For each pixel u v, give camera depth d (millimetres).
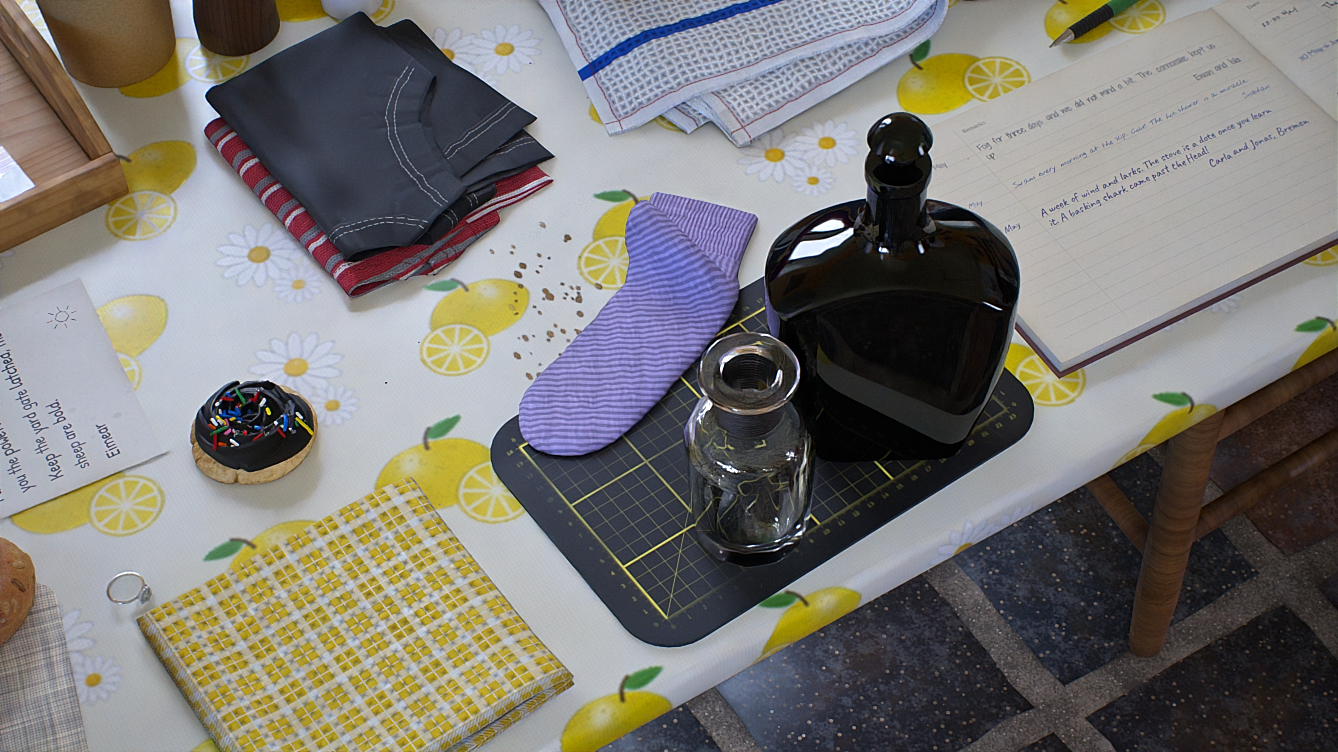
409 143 1380
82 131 1374
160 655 1161
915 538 1203
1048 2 1467
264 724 1131
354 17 1453
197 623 1171
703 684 1169
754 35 1425
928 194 1349
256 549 1213
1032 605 2077
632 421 1252
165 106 1433
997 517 1221
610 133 1400
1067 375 1270
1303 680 2018
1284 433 2193
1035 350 1280
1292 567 2097
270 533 1219
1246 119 1380
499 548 1208
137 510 1232
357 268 1325
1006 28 1453
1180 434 1790
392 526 1208
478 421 1263
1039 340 1277
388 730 1127
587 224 1356
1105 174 1354
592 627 1174
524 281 1329
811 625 1189
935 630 2064
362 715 1136
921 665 2040
